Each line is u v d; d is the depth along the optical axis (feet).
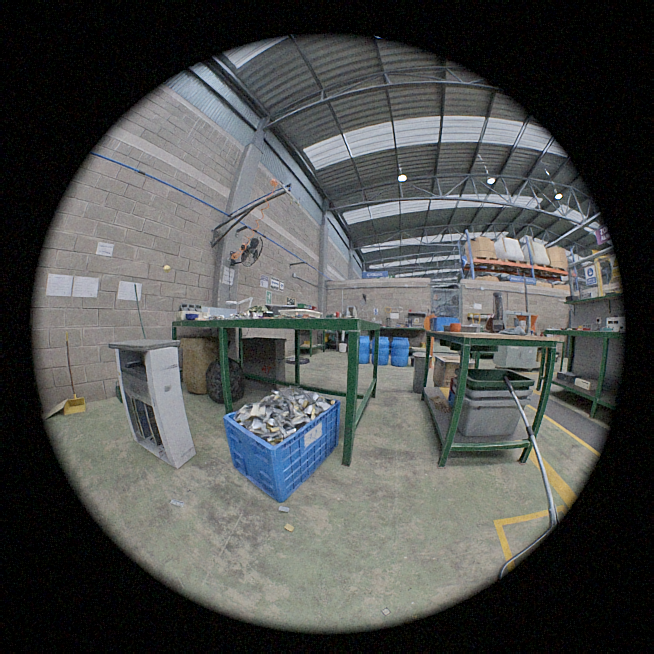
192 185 5.600
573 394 3.038
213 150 5.799
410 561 0.906
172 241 5.569
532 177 8.616
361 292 19.756
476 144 8.455
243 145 7.450
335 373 10.089
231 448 2.468
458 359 6.019
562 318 9.782
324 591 0.653
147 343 2.038
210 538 1.056
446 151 10.798
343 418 4.897
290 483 2.162
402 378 8.903
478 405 2.432
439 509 1.582
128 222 3.481
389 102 6.537
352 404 2.836
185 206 5.669
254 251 8.232
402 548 1.115
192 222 6.282
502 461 2.054
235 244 8.414
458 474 2.179
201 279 7.385
